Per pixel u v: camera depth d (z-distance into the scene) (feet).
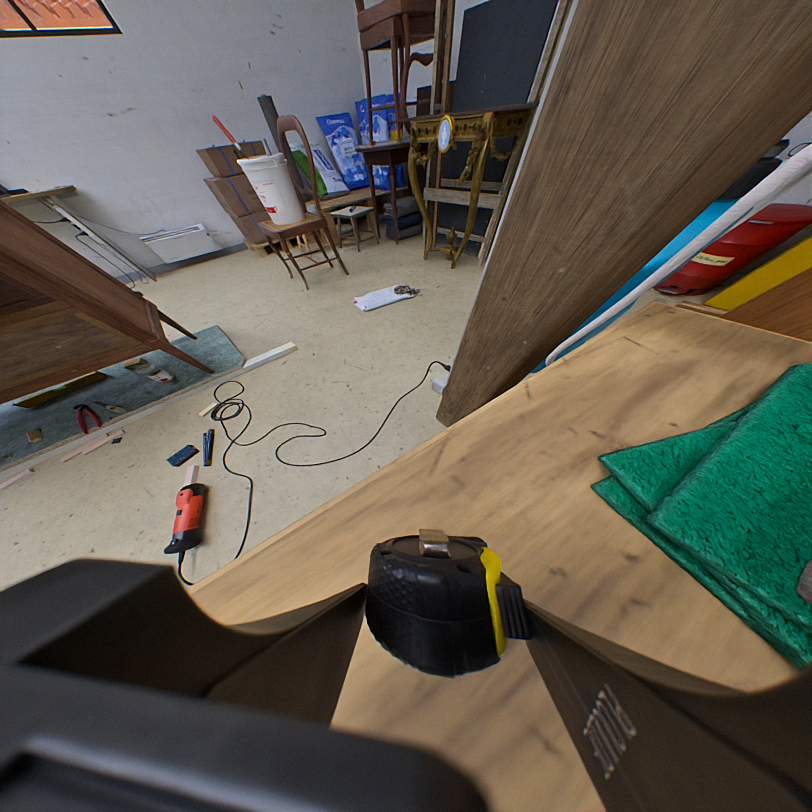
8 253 1.791
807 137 1.150
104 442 3.230
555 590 0.366
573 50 0.434
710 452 0.424
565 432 0.533
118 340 2.613
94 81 4.580
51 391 3.594
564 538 0.408
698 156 0.417
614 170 0.497
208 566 2.204
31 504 2.780
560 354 3.051
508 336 1.058
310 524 0.460
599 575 0.373
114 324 2.476
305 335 4.482
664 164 0.447
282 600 0.390
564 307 0.781
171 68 4.878
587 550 0.394
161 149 5.611
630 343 0.692
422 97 5.624
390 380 3.516
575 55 0.436
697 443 0.448
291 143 6.657
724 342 0.660
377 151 5.304
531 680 0.312
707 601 0.344
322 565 0.416
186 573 2.185
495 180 4.541
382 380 3.532
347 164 7.251
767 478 0.379
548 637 0.205
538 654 0.226
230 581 0.414
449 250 5.595
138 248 6.755
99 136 5.066
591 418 0.549
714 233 1.309
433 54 3.646
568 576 0.375
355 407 3.251
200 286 6.476
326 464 2.750
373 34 3.927
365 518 0.458
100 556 2.348
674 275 4.043
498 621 0.236
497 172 4.429
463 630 0.218
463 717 0.299
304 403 3.386
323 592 0.392
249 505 2.510
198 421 3.358
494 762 0.276
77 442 3.240
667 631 0.329
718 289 4.180
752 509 0.356
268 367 3.979
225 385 3.792
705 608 0.339
